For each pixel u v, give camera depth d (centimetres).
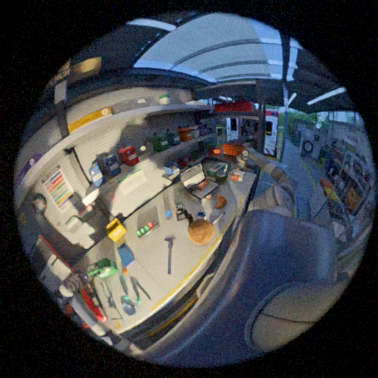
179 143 78.2
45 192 19.2
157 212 80.7
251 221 11.9
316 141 269.6
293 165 286.4
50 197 23.3
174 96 75.8
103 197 60.7
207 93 100.7
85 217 47.5
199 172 94.7
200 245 55.4
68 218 37.2
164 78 226.0
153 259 50.0
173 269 45.0
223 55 104.7
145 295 31.8
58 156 22.8
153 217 76.8
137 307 24.8
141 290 33.5
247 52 71.4
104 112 30.4
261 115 69.3
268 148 370.4
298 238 7.7
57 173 26.8
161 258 50.5
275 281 5.3
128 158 52.2
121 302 24.8
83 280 14.1
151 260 49.4
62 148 19.3
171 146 80.7
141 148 75.0
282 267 6.1
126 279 37.9
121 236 63.4
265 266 6.9
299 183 204.7
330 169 180.5
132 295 30.4
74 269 29.9
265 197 20.1
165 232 65.1
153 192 98.6
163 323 48.1
